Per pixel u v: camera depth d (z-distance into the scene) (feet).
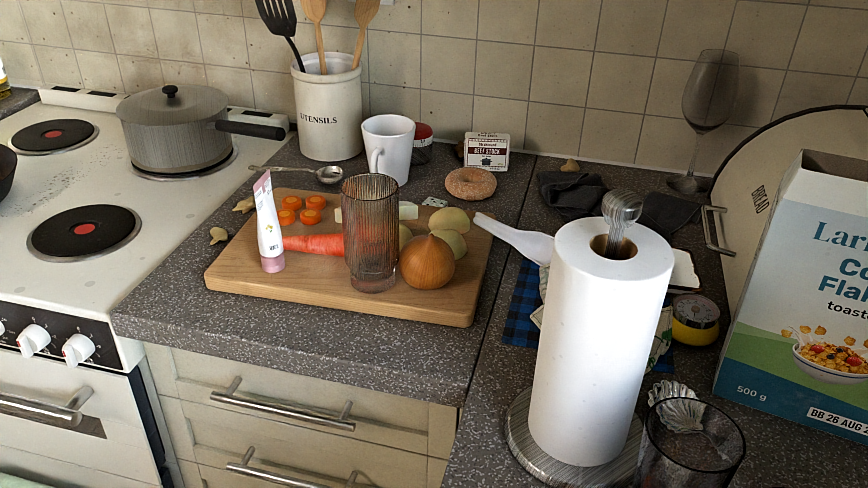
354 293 2.802
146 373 3.189
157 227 3.404
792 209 2.000
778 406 2.354
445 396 2.529
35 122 4.435
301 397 2.999
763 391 2.351
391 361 2.573
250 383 3.039
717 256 3.207
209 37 4.239
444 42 3.866
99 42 4.470
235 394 3.069
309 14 3.905
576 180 3.700
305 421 2.812
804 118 3.264
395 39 3.932
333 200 3.435
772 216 2.060
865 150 2.859
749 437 2.298
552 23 3.654
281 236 2.865
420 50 3.929
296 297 2.832
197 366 3.071
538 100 3.908
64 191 3.689
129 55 4.464
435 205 3.457
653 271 1.767
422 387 2.535
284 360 2.655
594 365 1.894
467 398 2.423
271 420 3.110
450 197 3.628
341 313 2.804
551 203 3.527
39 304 2.910
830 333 2.133
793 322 2.173
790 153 3.073
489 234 3.197
